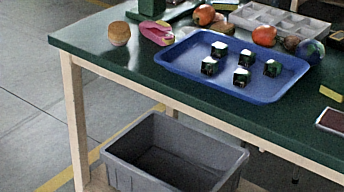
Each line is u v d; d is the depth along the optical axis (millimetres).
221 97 1005
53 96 2352
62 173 1874
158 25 1191
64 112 2235
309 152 872
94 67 1232
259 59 1145
